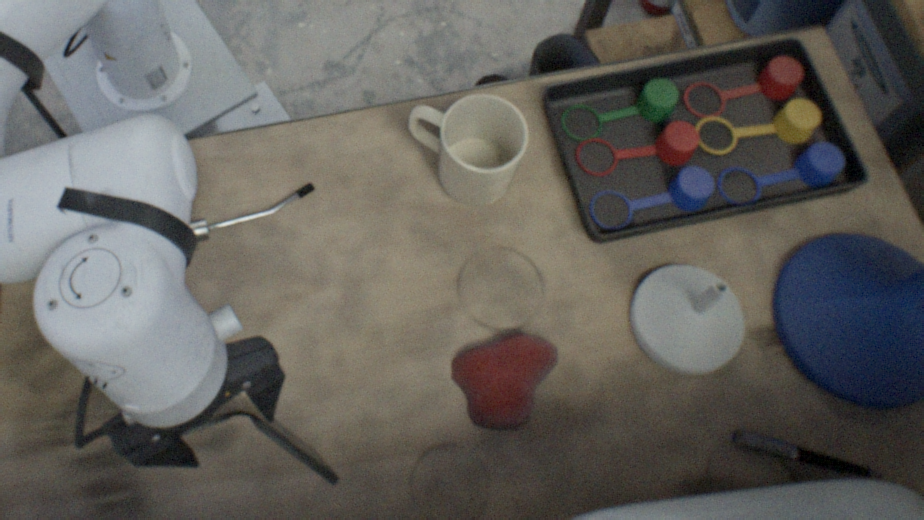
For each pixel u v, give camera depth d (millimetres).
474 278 953
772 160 996
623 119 1024
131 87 1241
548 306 937
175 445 677
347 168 1013
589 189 989
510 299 942
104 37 1136
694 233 966
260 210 994
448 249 968
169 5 1349
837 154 961
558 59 1745
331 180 1007
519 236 971
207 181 1012
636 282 945
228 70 1296
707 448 872
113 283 513
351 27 2148
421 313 939
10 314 953
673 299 897
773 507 574
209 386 593
